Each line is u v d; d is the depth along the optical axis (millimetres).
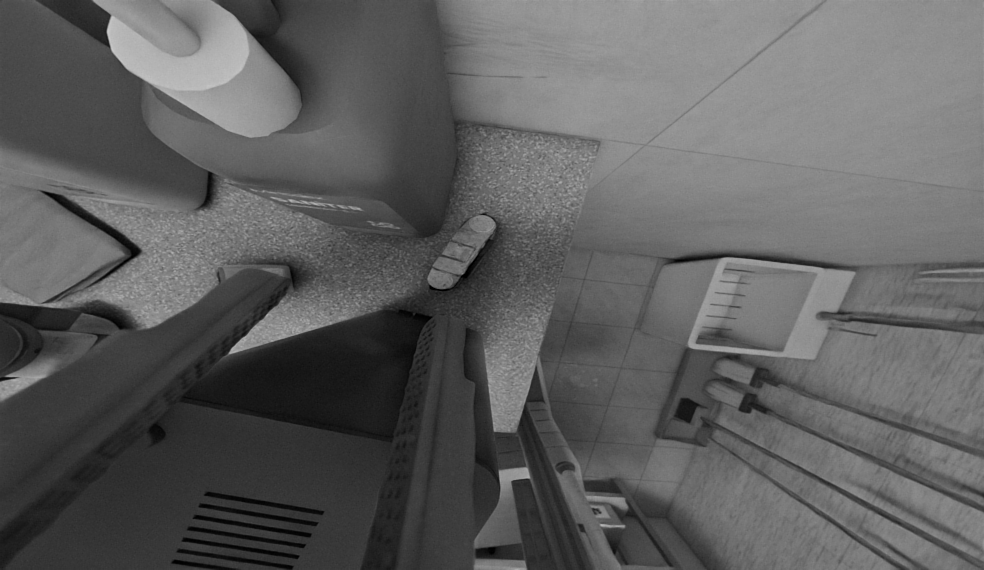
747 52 219
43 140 216
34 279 347
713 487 1343
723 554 1231
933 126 278
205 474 105
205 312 63
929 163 341
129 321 380
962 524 707
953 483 732
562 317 1328
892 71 223
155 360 52
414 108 168
